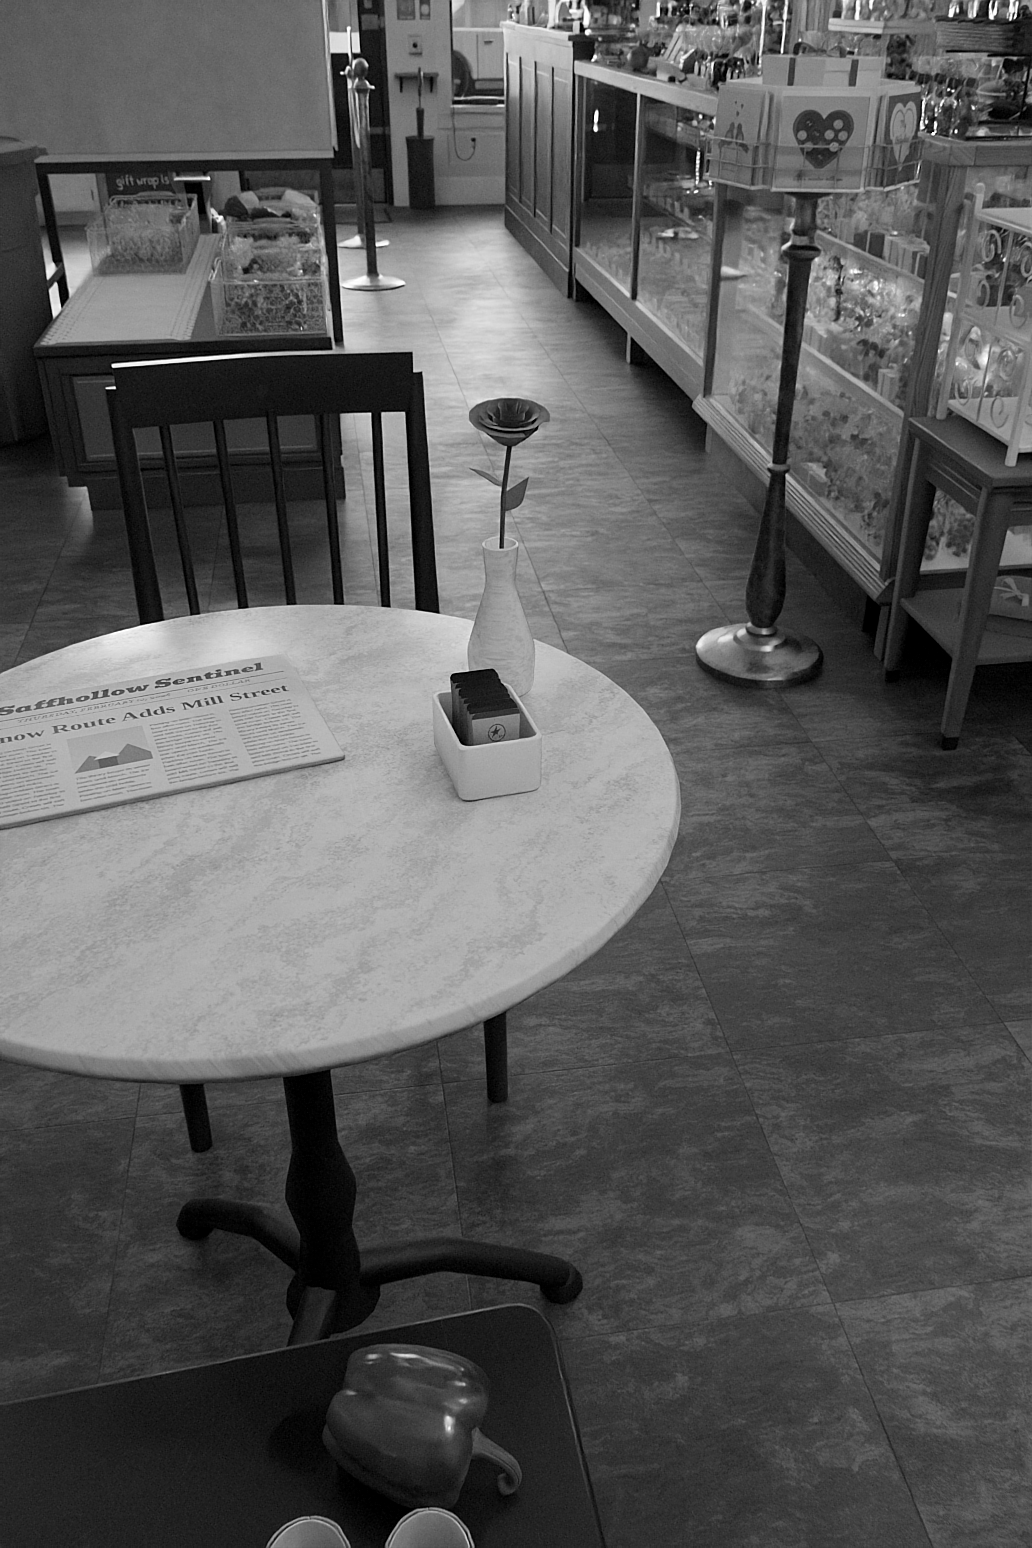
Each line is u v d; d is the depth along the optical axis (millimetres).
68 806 956
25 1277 1480
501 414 957
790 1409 1343
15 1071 1761
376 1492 815
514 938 833
